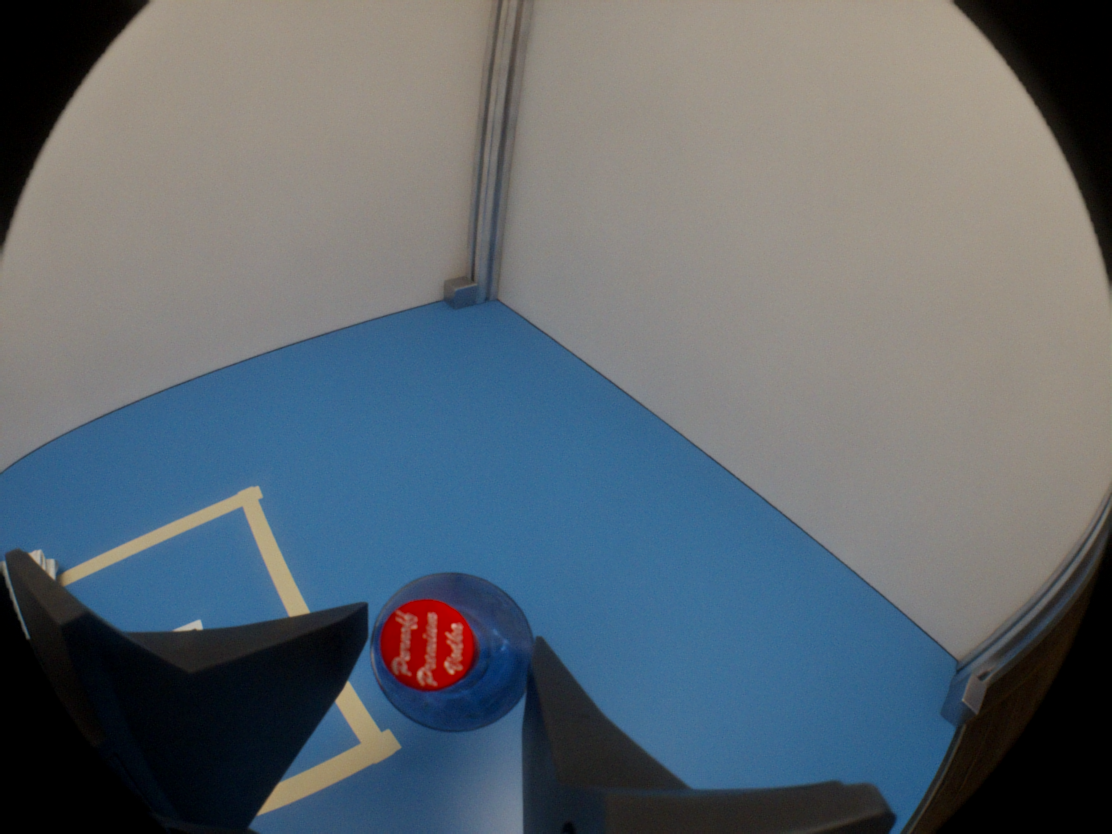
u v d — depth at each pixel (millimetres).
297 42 382
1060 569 232
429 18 460
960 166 247
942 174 263
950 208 269
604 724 63
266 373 559
